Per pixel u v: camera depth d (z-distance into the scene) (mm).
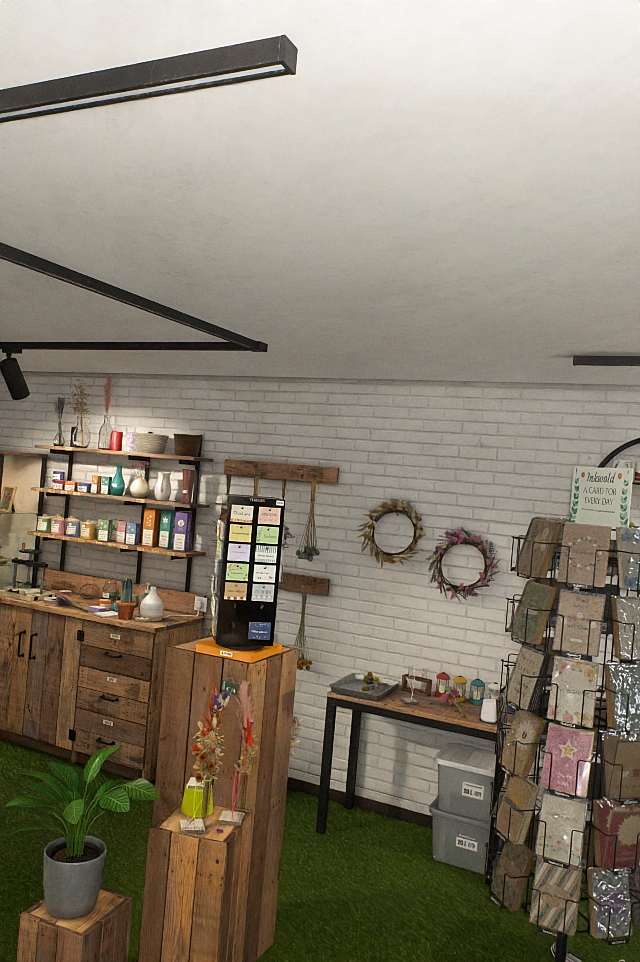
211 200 1670
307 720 4440
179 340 3571
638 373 3417
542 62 1031
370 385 4343
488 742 3995
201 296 2615
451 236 1774
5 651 4787
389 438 4284
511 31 968
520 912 3346
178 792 2762
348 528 4373
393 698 3908
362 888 3442
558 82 1078
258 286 2406
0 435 5563
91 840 2674
